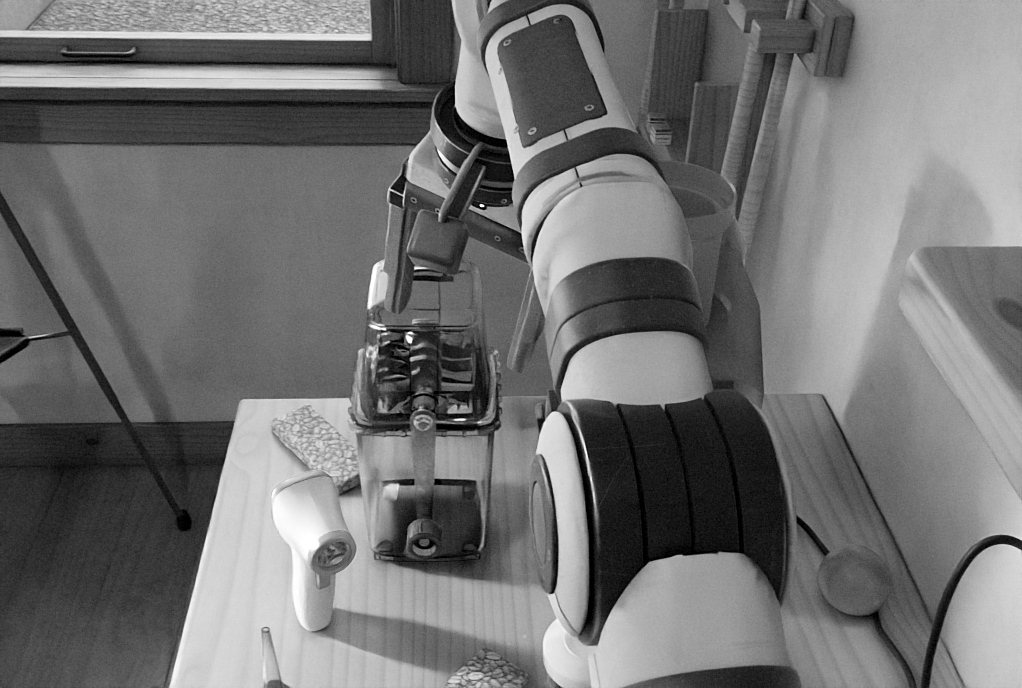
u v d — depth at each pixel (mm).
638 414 311
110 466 2388
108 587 2099
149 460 2099
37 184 2031
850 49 1054
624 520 291
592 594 299
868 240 1013
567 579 301
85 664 1948
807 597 895
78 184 2036
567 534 298
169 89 1900
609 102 403
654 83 1584
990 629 792
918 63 905
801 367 1204
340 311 2222
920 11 900
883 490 983
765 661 281
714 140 1336
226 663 823
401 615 867
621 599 291
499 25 460
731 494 296
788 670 283
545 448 319
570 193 361
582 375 330
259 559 912
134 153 2009
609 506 291
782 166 1266
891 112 959
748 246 1232
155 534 2221
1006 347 411
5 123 1945
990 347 411
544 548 316
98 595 2082
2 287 2147
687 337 332
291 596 880
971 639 821
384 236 2133
